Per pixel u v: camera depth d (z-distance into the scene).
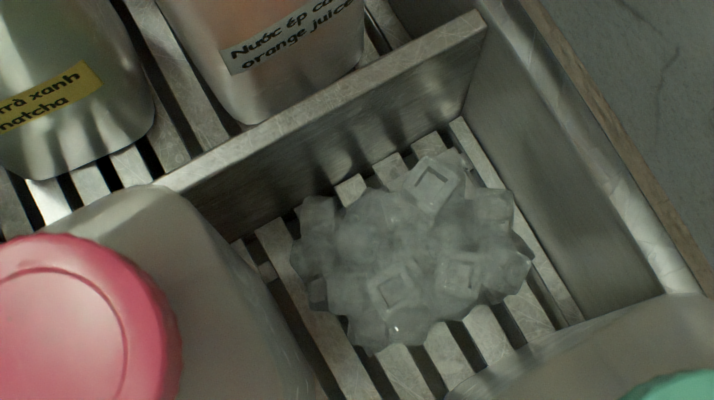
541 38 0.363
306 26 0.401
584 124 0.354
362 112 0.388
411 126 0.458
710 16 0.417
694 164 0.517
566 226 0.416
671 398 0.212
